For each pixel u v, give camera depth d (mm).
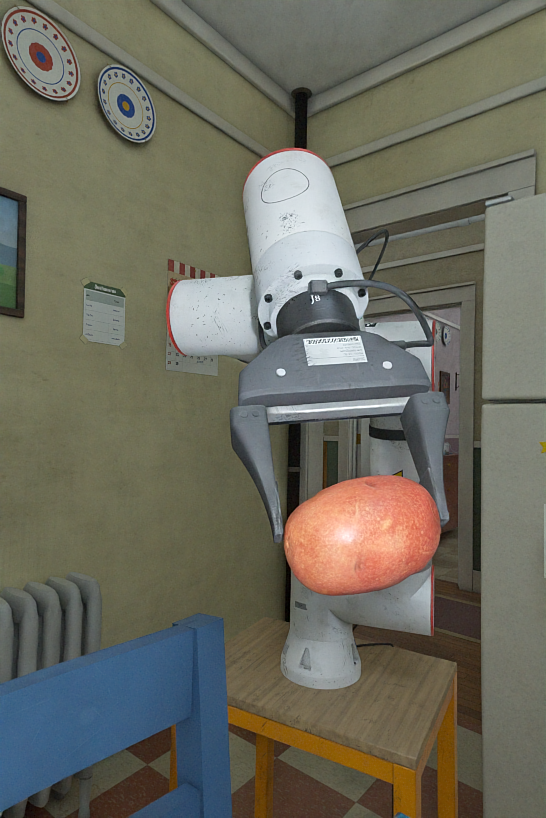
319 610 914
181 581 2051
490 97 2040
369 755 752
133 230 1875
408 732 778
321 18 2092
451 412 6421
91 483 1742
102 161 1779
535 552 1172
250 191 411
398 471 846
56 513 1648
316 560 248
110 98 1790
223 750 479
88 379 1733
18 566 1558
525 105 1978
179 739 478
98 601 1521
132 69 1860
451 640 2777
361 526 246
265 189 393
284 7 2043
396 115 2310
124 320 1841
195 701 467
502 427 1223
